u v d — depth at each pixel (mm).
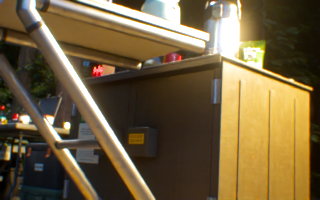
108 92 2215
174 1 1599
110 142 1232
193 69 1798
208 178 1643
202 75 1756
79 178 1612
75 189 2285
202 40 1514
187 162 1735
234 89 1727
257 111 1836
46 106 3806
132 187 1272
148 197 1287
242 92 1758
